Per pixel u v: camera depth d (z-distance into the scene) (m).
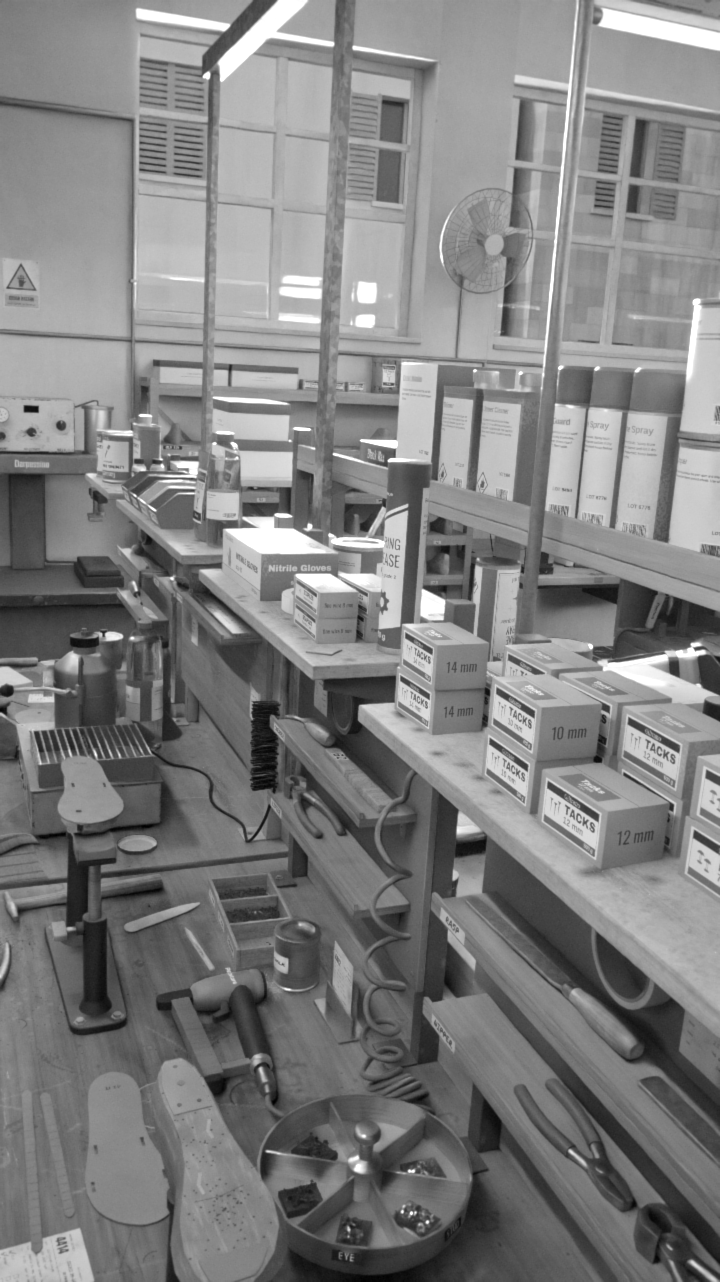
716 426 1.027
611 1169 0.954
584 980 1.034
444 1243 1.097
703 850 0.745
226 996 1.545
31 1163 1.244
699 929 0.695
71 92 4.434
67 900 1.691
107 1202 1.191
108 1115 1.329
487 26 4.989
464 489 1.469
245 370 4.774
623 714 0.855
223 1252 0.760
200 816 2.230
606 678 0.933
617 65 5.268
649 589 3.999
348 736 1.638
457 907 1.163
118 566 4.891
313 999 1.606
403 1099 1.337
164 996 1.536
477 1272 1.130
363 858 1.561
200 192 4.884
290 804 1.739
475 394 1.477
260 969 1.678
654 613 3.910
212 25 4.611
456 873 1.861
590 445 1.214
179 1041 1.488
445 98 5.003
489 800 0.889
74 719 2.298
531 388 1.375
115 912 1.824
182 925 1.795
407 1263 1.070
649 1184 0.952
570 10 5.113
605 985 0.945
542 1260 1.150
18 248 4.510
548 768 0.859
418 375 1.639
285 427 2.950
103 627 4.438
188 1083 0.934
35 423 4.271
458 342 5.311
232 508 1.989
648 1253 0.866
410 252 5.307
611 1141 1.004
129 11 4.436
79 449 4.804
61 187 4.511
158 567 2.937
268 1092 1.360
